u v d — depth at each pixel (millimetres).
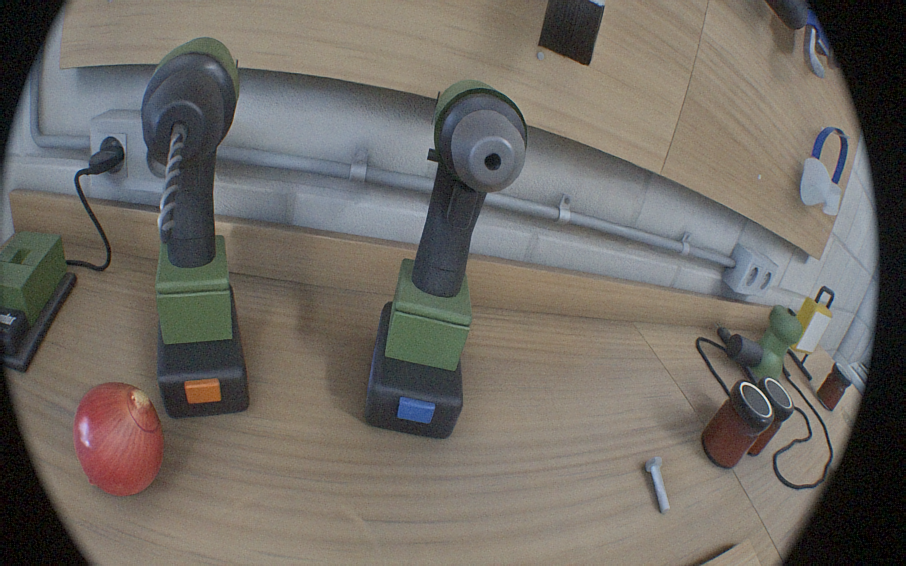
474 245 493
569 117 392
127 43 263
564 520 272
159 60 284
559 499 290
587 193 485
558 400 397
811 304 532
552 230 502
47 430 175
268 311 395
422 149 425
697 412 423
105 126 290
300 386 327
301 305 419
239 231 406
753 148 449
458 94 239
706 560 234
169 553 164
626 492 303
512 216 483
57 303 267
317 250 435
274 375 328
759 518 271
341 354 376
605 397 416
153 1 252
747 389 340
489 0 322
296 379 332
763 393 338
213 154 240
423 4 316
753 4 336
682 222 538
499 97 243
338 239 434
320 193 428
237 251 417
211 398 250
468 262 477
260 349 348
